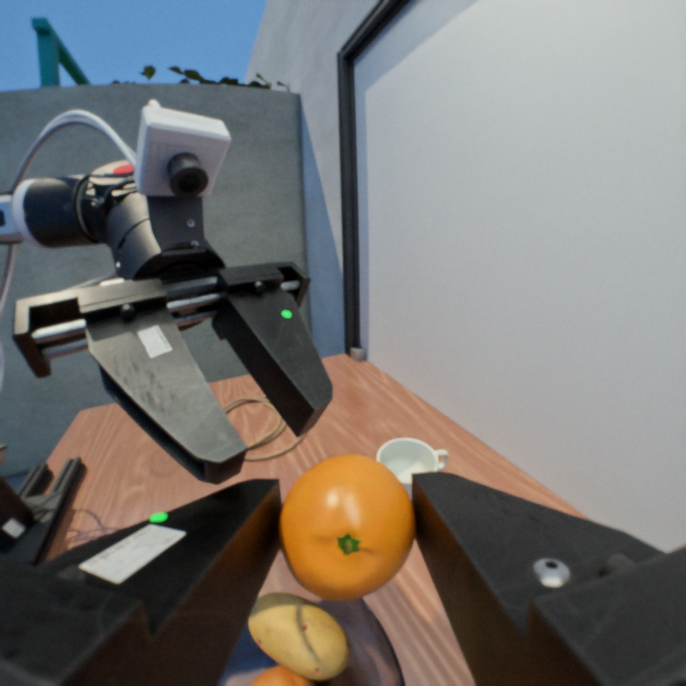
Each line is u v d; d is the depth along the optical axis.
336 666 0.137
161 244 0.103
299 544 0.063
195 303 0.117
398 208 0.570
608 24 0.145
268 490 0.080
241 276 0.126
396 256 0.619
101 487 0.358
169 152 0.083
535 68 0.229
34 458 1.109
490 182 0.353
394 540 0.064
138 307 0.090
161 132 0.074
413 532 0.073
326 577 0.057
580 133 0.218
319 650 0.141
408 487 0.338
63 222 0.136
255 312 0.121
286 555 0.067
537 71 0.228
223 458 0.070
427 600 0.231
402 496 0.076
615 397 0.250
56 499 0.284
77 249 0.989
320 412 0.106
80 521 0.290
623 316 0.231
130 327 0.085
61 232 0.140
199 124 0.084
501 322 0.401
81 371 1.161
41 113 0.696
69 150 0.818
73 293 0.081
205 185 0.097
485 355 0.443
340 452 0.479
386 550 0.062
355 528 0.062
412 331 0.623
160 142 0.077
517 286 0.360
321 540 0.062
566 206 0.264
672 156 0.149
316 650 0.141
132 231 0.112
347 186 0.682
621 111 0.172
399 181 0.542
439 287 0.515
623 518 0.237
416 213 0.523
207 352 1.505
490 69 0.280
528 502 0.054
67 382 1.133
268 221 1.425
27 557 0.196
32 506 0.259
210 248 0.124
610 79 0.168
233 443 0.074
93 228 0.152
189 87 0.965
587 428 0.287
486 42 0.265
